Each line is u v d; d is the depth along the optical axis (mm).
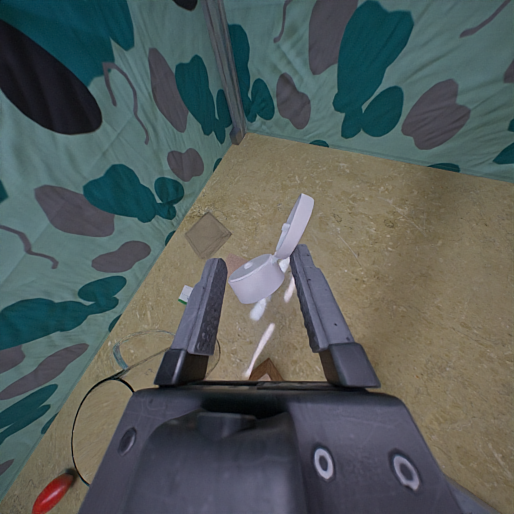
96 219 218
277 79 263
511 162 215
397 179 274
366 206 274
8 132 136
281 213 308
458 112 200
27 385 236
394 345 215
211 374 259
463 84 180
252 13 211
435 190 255
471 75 172
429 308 217
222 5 215
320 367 227
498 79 167
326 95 250
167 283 325
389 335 219
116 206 232
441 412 188
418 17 158
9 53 122
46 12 127
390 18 166
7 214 154
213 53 255
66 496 260
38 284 196
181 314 299
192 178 332
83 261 227
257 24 218
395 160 283
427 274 228
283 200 315
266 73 263
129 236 270
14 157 143
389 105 225
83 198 197
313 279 58
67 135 164
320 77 234
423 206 253
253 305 273
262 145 366
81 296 246
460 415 184
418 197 258
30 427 269
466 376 191
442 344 204
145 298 328
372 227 262
